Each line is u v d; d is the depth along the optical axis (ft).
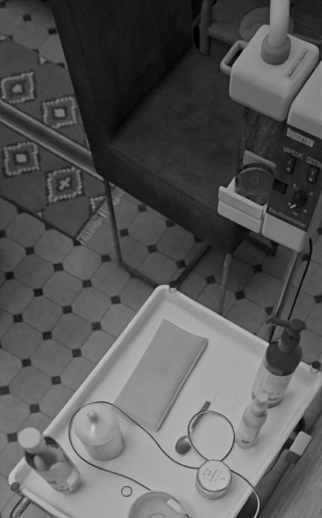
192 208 4.153
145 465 2.387
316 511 1.588
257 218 2.943
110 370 2.536
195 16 6.139
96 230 5.903
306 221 2.755
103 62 3.810
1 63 6.569
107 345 5.474
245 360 2.547
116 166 4.347
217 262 5.762
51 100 6.406
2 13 6.829
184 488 2.351
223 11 5.682
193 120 4.258
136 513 2.235
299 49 2.336
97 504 2.332
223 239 4.211
